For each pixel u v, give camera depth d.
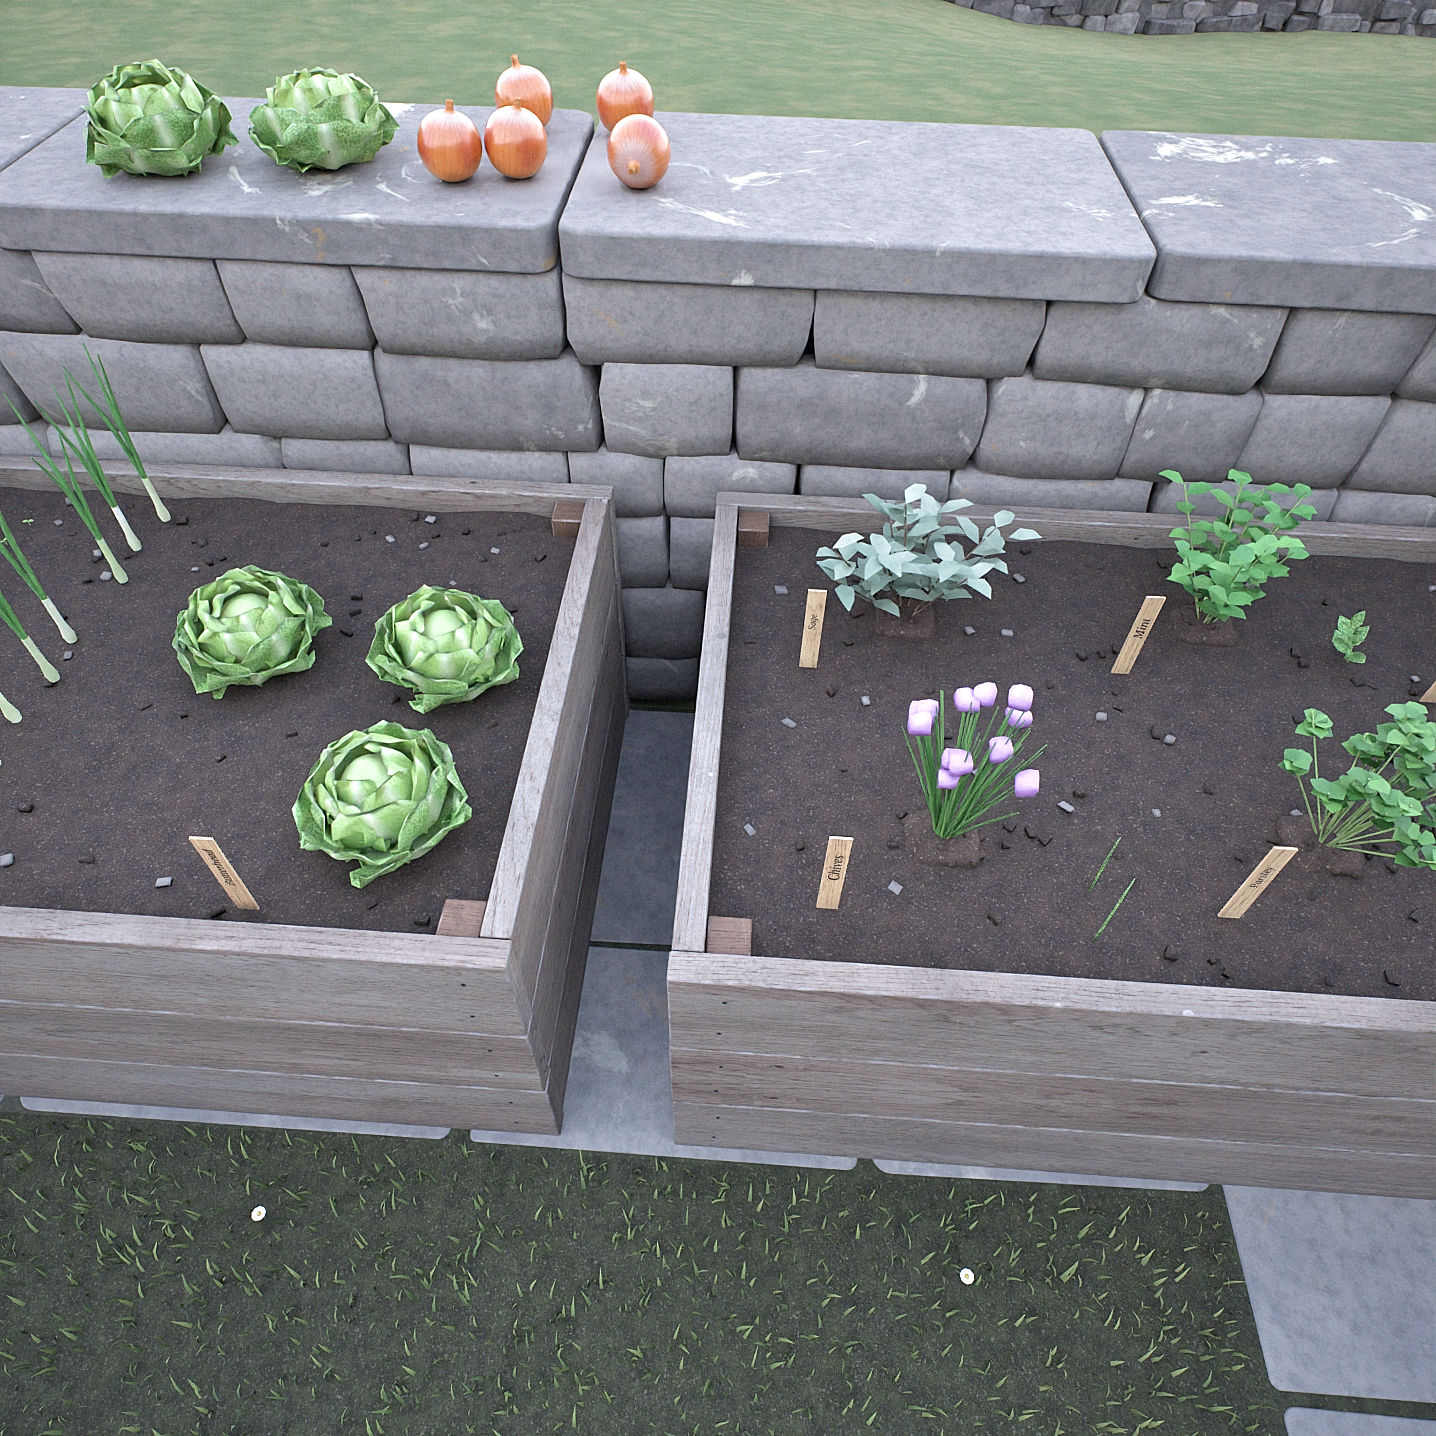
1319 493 1.382
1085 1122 1.132
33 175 1.242
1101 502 1.422
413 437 1.416
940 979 0.925
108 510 1.432
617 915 1.519
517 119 1.190
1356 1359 1.147
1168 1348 1.153
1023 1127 1.159
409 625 1.136
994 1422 1.104
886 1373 1.134
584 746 1.326
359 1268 1.197
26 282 1.274
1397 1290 1.195
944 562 1.167
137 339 1.324
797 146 1.343
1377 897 1.036
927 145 1.352
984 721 1.186
